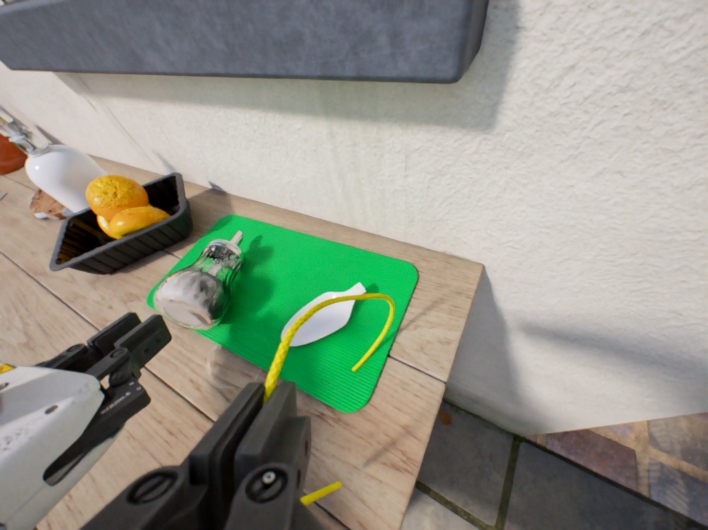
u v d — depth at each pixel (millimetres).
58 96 509
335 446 231
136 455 253
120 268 411
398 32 142
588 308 293
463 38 132
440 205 276
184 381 288
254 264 364
